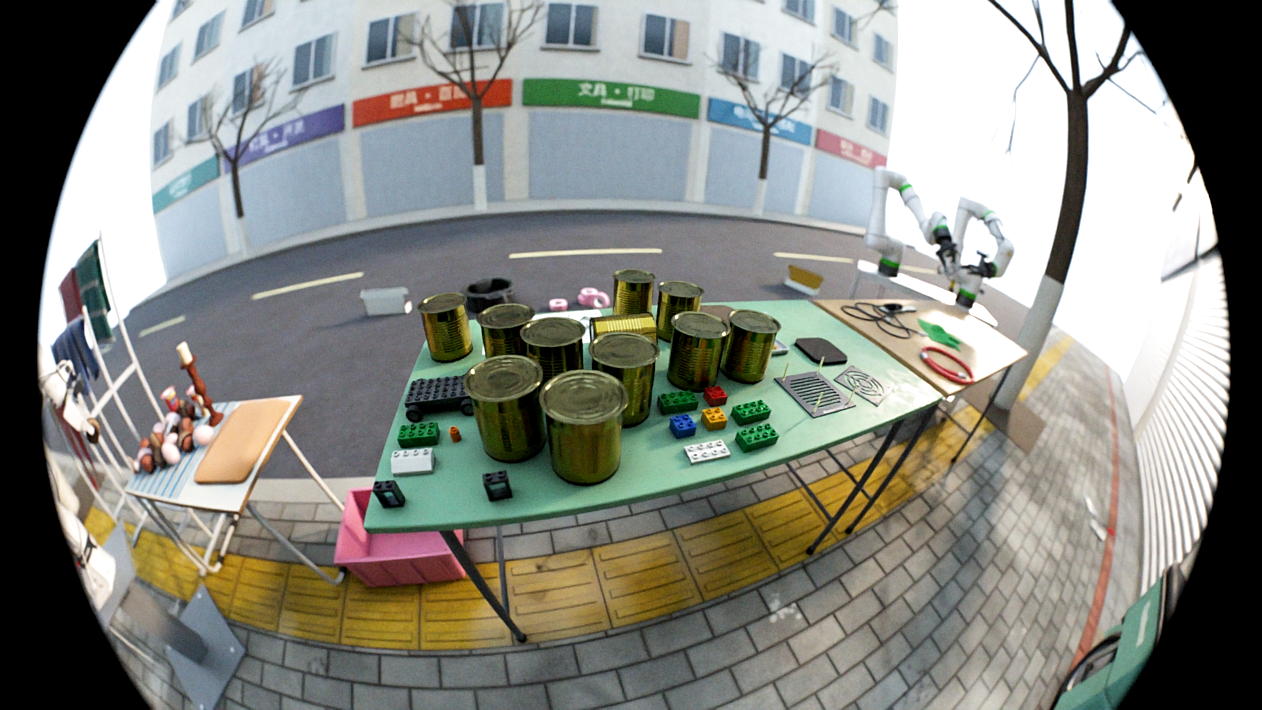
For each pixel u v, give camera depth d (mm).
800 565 1023
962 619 688
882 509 1207
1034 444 1446
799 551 1072
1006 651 483
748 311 695
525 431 446
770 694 648
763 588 958
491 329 566
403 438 451
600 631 835
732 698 651
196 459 442
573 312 908
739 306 1028
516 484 433
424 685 586
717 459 497
